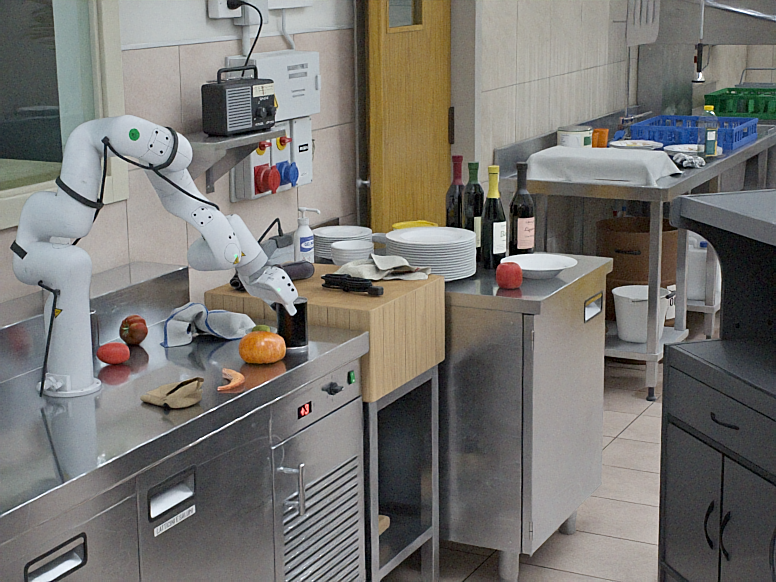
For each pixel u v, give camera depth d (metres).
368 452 3.682
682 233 6.162
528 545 4.045
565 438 4.224
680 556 3.935
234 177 4.230
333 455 3.507
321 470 3.458
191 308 3.495
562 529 4.586
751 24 7.372
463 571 4.313
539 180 5.956
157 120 3.888
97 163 3.072
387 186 5.368
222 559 3.092
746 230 3.525
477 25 5.725
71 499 2.578
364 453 3.688
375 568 3.764
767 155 7.414
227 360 3.328
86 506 2.651
